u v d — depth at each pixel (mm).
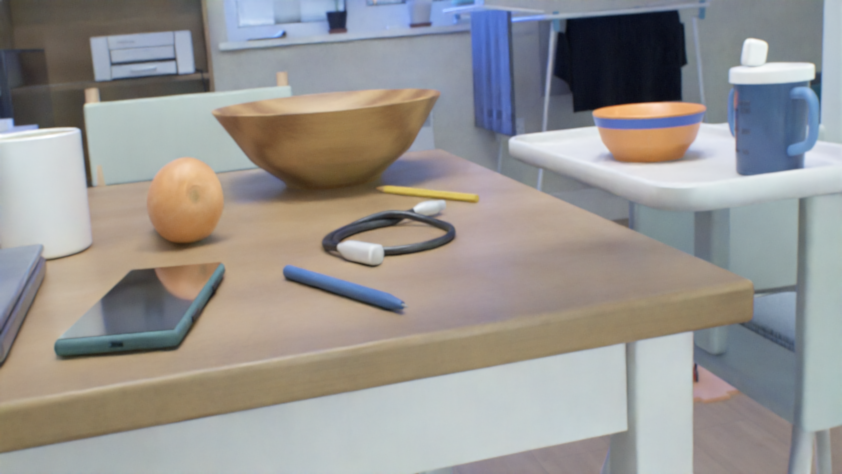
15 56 2676
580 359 569
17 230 736
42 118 3012
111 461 501
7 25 3371
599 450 2036
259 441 522
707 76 4331
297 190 998
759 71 772
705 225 952
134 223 880
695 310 537
